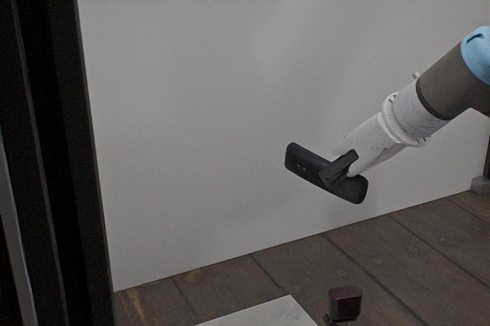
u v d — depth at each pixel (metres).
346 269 1.021
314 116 1.016
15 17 0.190
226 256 1.045
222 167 0.973
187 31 0.860
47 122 0.214
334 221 1.129
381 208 1.172
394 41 1.032
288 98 0.979
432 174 1.200
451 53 0.657
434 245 1.084
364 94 1.046
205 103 0.916
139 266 0.973
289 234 1.091
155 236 0.965
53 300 0.234
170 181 0.940
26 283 0.226
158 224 0.959
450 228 1.134
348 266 1.029
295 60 0.958
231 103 0.936
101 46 0.813
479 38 0.627
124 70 0.840
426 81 0.684
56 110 0.209
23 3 0.196
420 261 1.040
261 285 0.984
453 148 1.199
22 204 0.214
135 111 0.870
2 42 0.191
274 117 0.981
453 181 1.236
